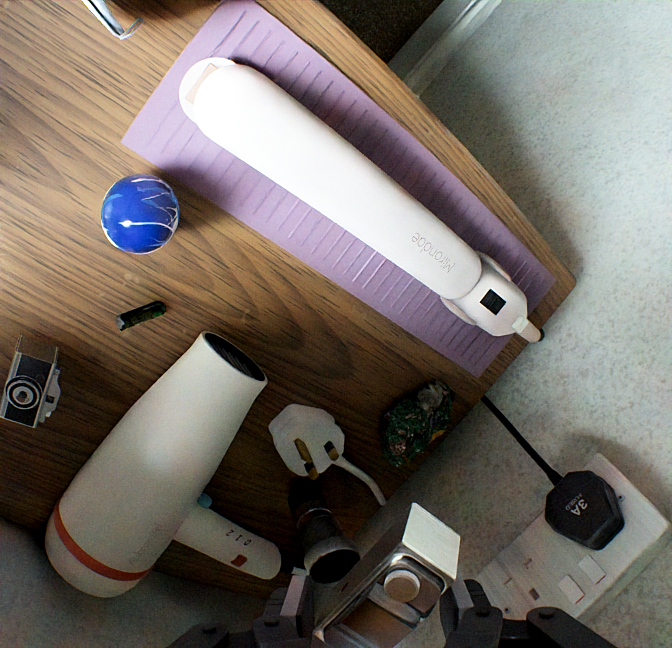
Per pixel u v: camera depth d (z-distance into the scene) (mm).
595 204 552
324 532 429
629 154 545
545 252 454
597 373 465
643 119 549
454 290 370
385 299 415
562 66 698
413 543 172
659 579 339
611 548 349
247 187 340
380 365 446
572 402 471
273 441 419
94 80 280
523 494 462
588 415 453
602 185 556
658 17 597
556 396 486
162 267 347
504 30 855
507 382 535
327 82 326
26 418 334
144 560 350
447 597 172
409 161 370
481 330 463
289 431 411
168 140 309
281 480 467
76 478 352
